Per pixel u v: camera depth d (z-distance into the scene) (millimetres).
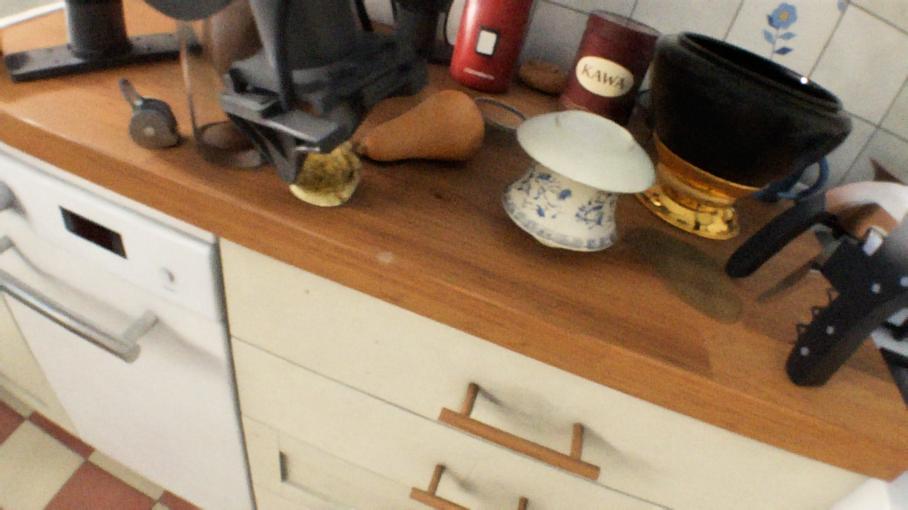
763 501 386
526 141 332
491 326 335
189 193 350
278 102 276
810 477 354
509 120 554
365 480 563
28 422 955
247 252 394
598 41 581
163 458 750
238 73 280
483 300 324
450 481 505
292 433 549
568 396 378
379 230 356
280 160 335
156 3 179
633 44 564
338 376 455
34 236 493
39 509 824
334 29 256
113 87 440
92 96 418
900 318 536
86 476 912
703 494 401
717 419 323
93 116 391
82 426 817
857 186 298
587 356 324
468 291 325
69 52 460
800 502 374
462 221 390
